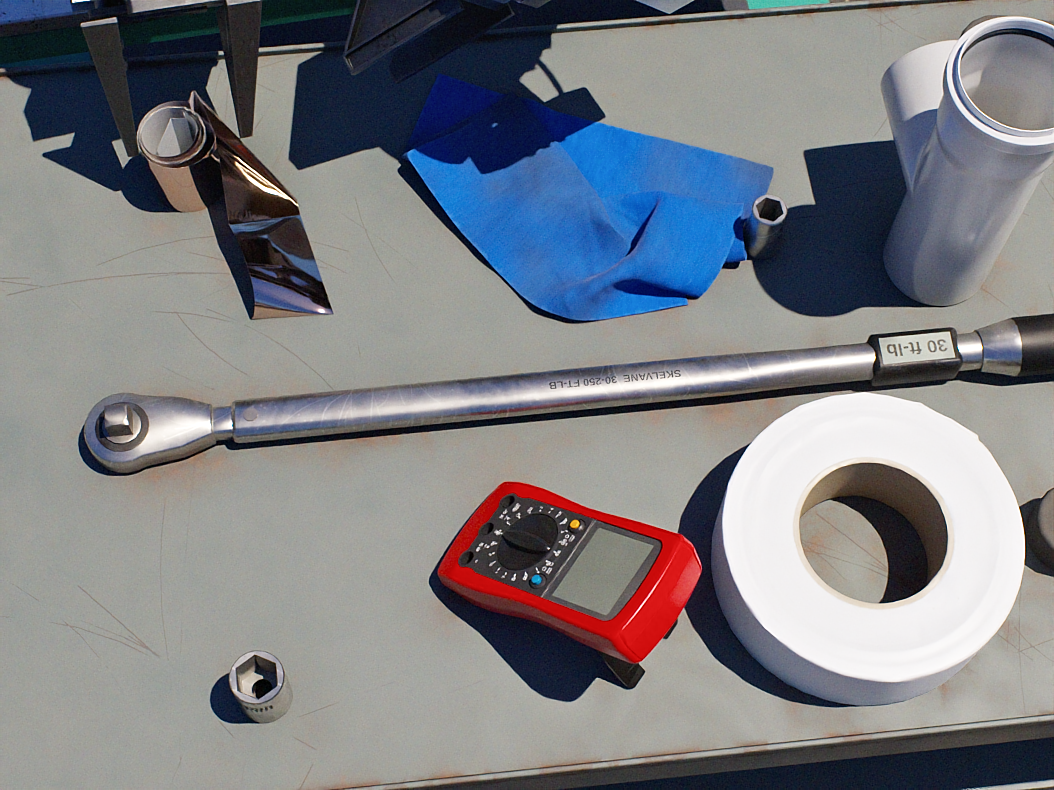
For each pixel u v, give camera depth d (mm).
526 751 939
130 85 1094
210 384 1017
